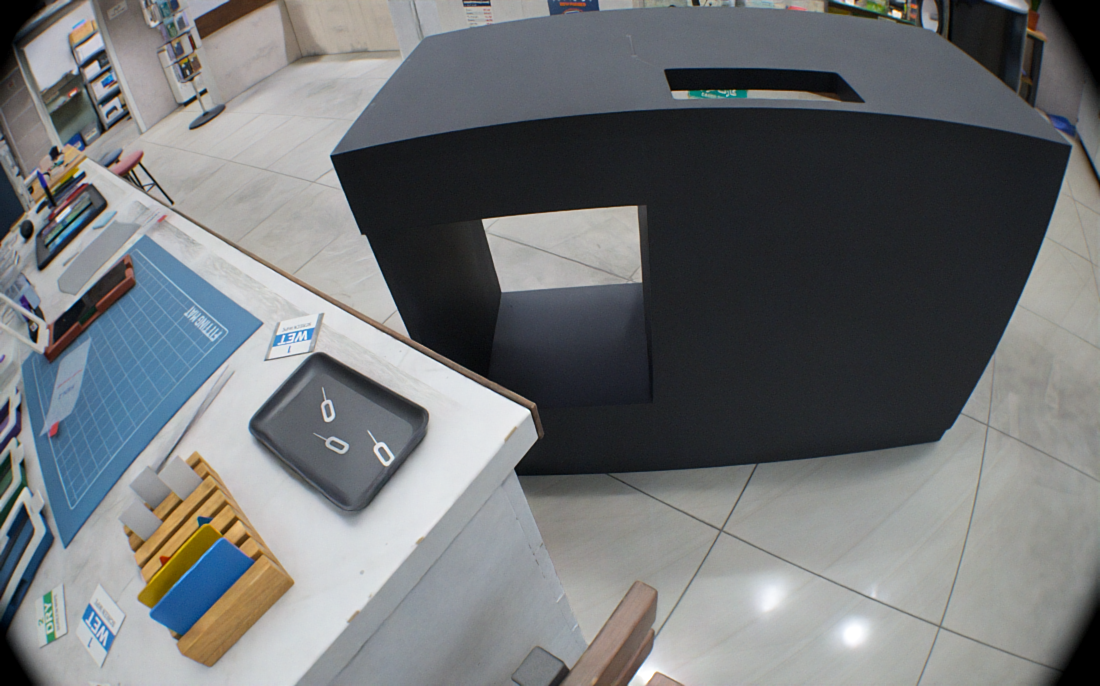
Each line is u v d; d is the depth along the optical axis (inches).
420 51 39.68
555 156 27.95
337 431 14.34
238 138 138.53
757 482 47.87
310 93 150.59
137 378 17.56
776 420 43.21
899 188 26.62
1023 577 33.28
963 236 28.09
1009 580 33.77
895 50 30.64
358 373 15.10
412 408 14.14
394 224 31.69
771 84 29.02
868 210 28.09
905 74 27.33
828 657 35.47
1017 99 25.13
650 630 17.60
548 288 69.73
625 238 74.13
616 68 30.09
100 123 254.78
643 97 26.66
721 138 26.26
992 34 32.68
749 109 24.83
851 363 37.66
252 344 17.68
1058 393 44.49
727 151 26.77
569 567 45.69
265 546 11.97
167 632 10.64
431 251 42.46
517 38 37.47
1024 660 27.81
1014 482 40.00
